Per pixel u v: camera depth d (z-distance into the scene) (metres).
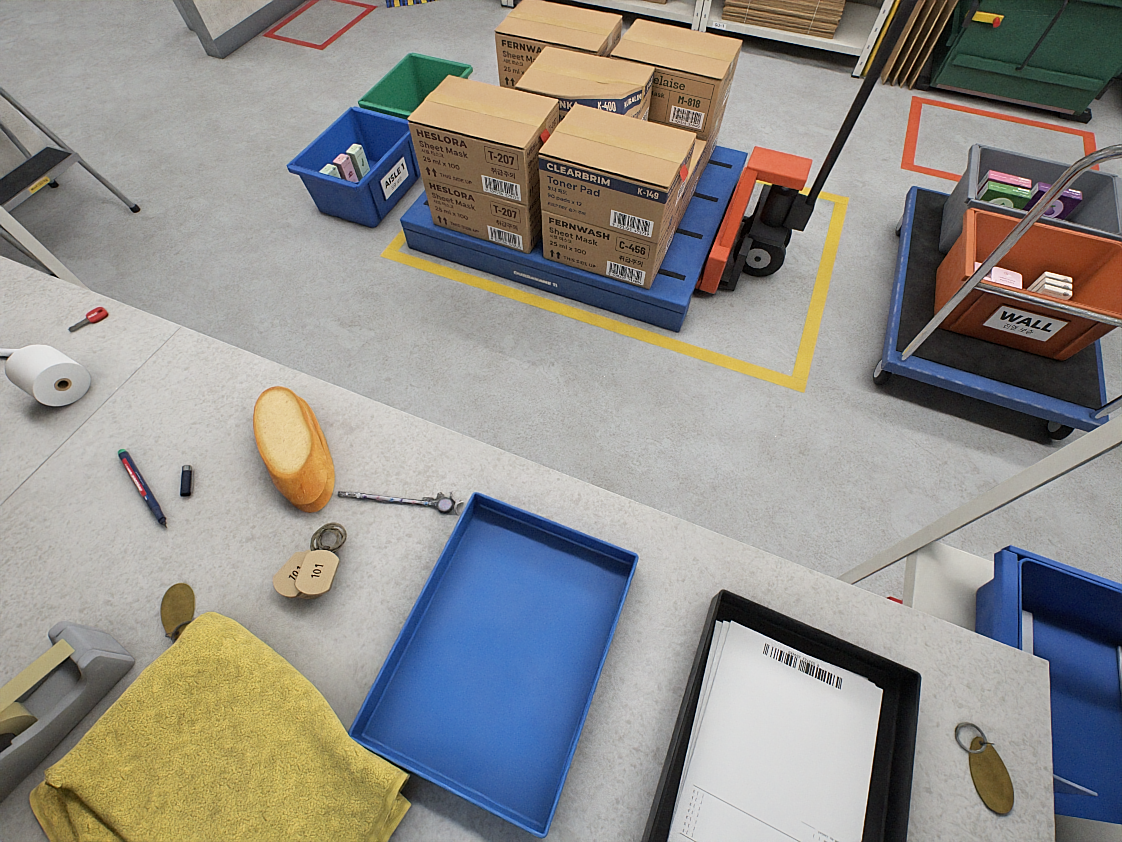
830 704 0.507
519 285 2.014
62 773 0.447
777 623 0.543
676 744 0.468
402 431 0.667
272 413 0.634
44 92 2.690
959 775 0.485
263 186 2.312
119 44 2.931
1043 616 0.872
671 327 1.884
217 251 2.109
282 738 0.473
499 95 1.698
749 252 1.949
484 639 0.540
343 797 0.450
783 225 1.868
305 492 0.595
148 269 2.060
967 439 1.677
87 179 2.338
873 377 1.778
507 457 0.648
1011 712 0.510
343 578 0.575
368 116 2.216
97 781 0.451
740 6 2.727
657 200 1.515
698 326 1.911
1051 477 0.672
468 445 0.657
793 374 1.803
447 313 1.944
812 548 1.502
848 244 2.122
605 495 0.623
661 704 0.514
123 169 2.374
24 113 1.931
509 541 0.591
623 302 1.878
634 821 0.468
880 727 0.500
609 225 1.656
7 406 0.687
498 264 1.979
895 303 1.747
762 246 1.909
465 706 0.510
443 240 1.996
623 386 1.780
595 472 1.621
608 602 0.558
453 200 1.837
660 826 0.463
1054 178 1.790
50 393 0.659
